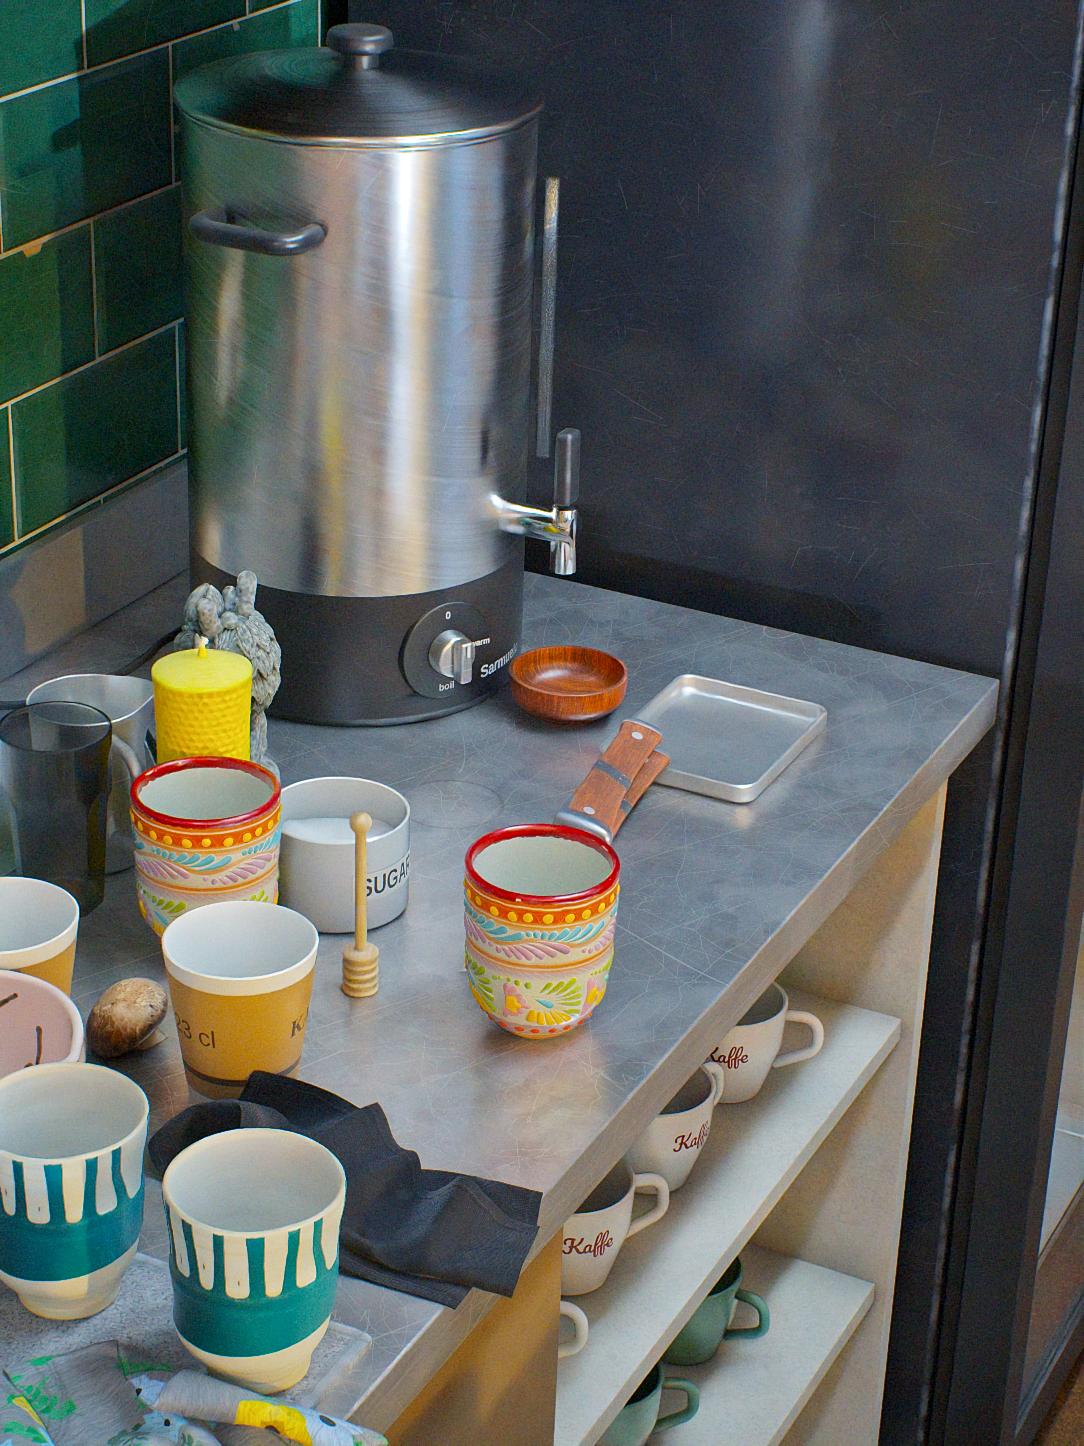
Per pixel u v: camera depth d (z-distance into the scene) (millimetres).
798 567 2138
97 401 2012
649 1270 1857
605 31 2044
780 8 1978
